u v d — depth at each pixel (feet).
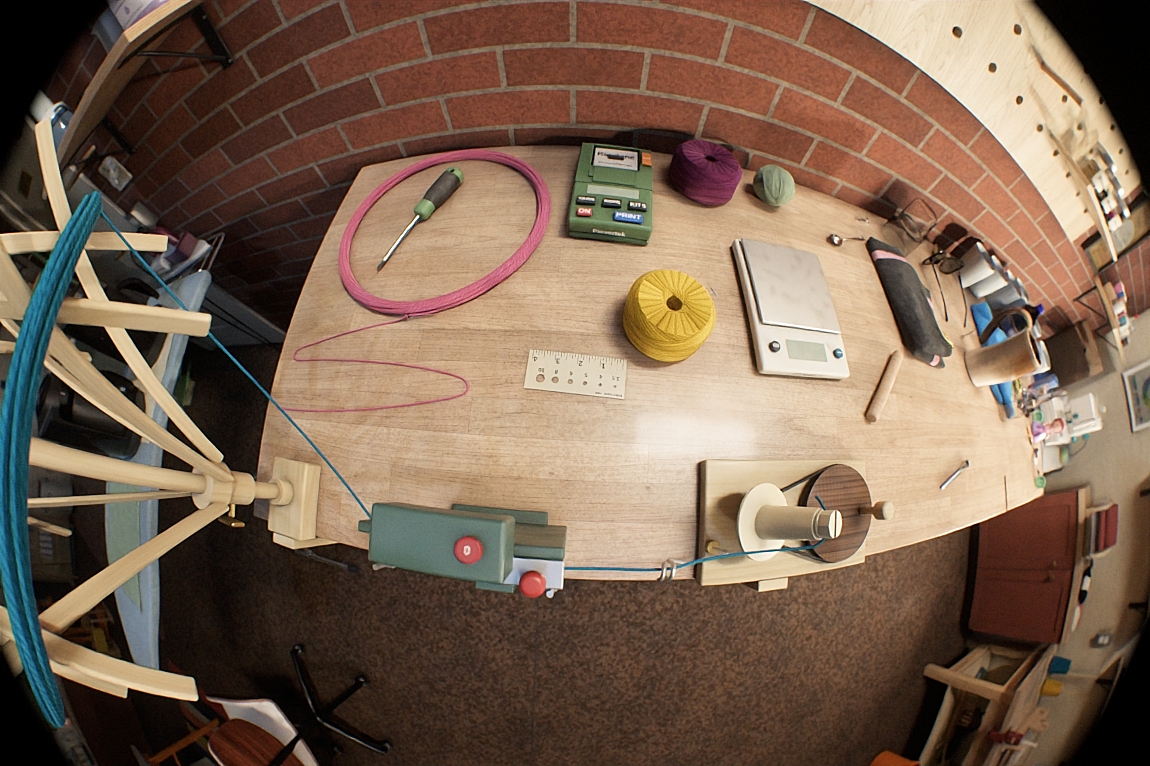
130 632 0.732
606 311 1.316
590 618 3.513
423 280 1.367
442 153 1.608
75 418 0.560
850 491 1.017
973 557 3.189
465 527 0.545
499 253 1.394
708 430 1.197
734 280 1.359
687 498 1.138
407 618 3.481
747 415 1.209
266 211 1.794
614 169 1.382
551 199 1.476
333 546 3.684
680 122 1.371
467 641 3.428
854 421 1.197
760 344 1.214
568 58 1.069
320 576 3.569
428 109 1.313
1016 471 1.071
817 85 0.906
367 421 1.214
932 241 1.525
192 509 3.696
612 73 1.138
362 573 3.609
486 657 3.378
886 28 0.384
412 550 0.533
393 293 1.355
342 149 1.459
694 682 3.248
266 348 4.424
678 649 3.381
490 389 1.241
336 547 3.682
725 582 1.007
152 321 0.248
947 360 1.279
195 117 0.747
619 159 1.423
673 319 1.090
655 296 1.112
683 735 3.025
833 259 1.416
